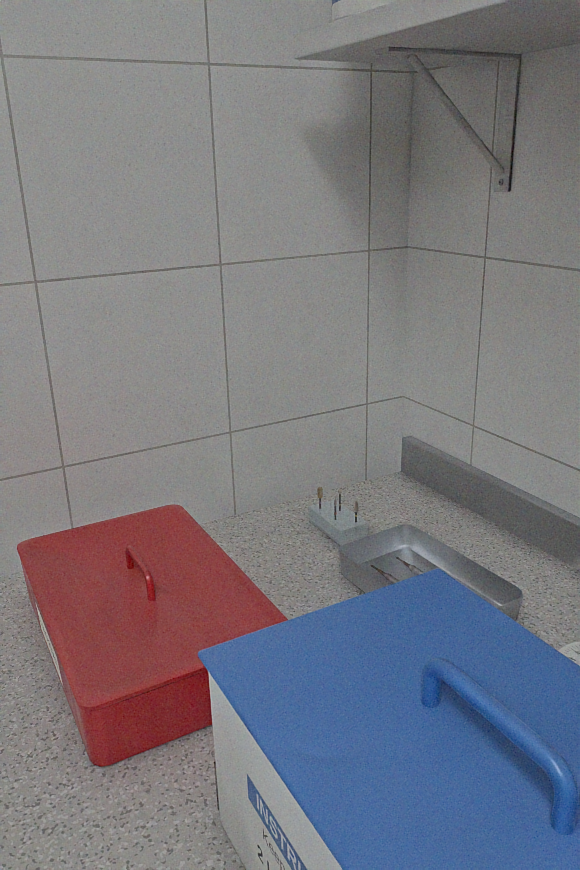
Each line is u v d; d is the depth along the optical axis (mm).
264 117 775
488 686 398
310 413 921
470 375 859
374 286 910
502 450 836
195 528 728
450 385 895
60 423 769
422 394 949
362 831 314
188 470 861
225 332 830
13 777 512
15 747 538
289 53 767
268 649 433
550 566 756
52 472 781
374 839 310
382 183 870
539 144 707
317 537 827
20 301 712
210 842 458
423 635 442
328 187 837
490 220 783
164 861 447
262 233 815
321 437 941
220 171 770
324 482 967
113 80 692
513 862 298
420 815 321
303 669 415
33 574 654
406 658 422
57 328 737
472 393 862
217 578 641
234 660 425
